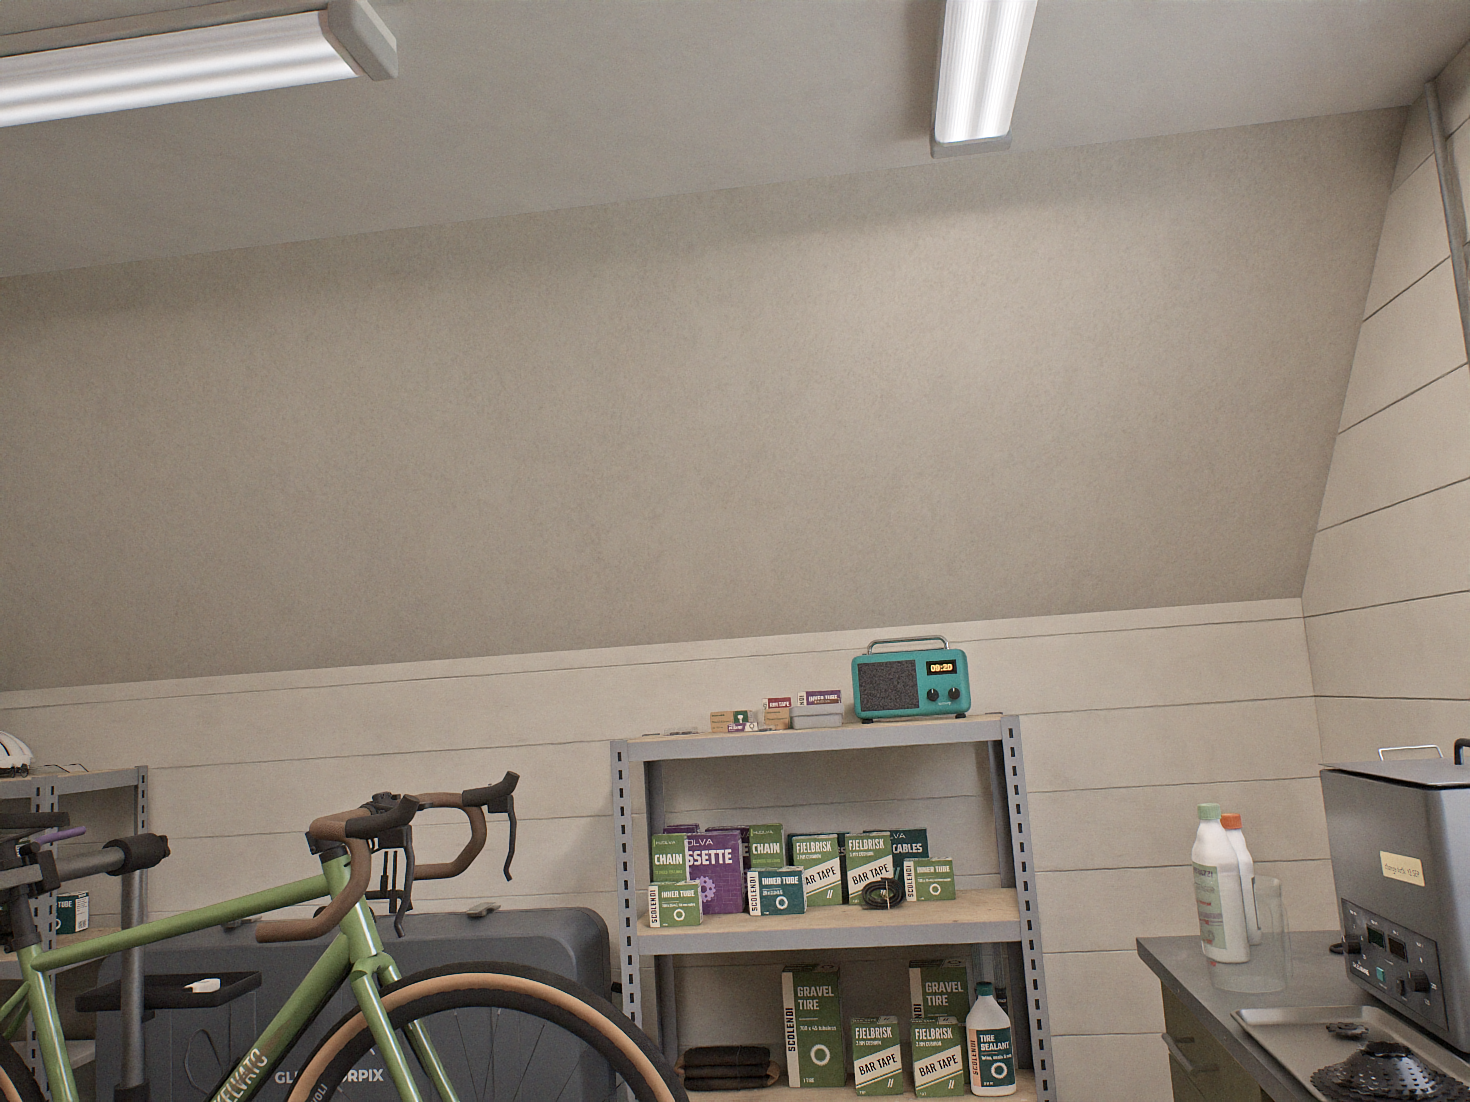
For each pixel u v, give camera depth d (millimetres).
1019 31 1544
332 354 2349
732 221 2131
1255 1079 1316
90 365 2393
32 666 2970
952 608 2697
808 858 2529
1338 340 2223
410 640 2847
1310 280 2150
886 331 2257
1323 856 2551
